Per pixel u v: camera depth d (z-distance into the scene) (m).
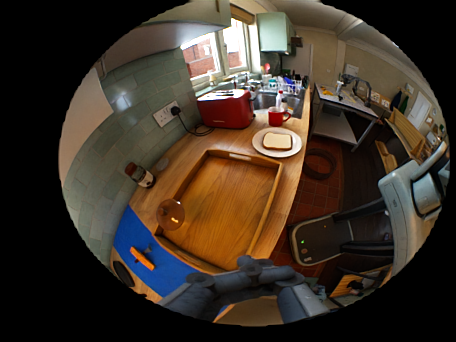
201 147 0.503
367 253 0.275
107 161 0.211
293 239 0.704
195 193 0.348
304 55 1.381
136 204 0.312
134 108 0.266
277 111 0.558
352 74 1.486
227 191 0.351
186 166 0.436
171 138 0.514
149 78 0.250
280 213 0.303
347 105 0.994
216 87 0.659
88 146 0.115
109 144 0.210
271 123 0.557
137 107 0.277
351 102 1.088
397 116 0.766
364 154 1.503
